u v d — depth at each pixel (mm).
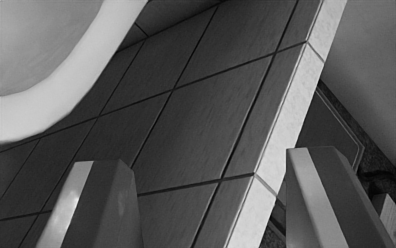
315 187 81
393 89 797
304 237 80
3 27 640
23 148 934
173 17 838
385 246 67
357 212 74
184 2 808
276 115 510
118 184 87
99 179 88
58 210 80
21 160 900
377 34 737
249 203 464
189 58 725
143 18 863
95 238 73
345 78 815
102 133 752
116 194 85
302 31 577
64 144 819
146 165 611
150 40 867
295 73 538
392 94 805
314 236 72
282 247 706
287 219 99
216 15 757
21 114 494
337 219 73
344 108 852
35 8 650
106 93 842
